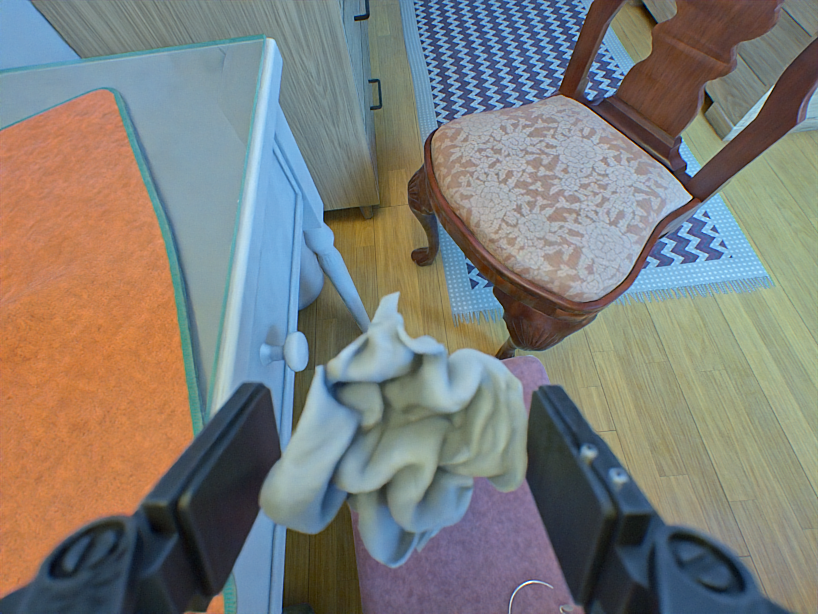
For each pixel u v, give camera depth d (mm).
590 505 62
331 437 80
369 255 1068
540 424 86
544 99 692
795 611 657
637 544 58
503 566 349
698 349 874
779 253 967
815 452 763
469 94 1342
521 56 1414
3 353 169
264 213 233
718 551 52
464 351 105
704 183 546
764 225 1008
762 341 871
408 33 1543
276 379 273
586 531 63
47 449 154
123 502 142
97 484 146
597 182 552
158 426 154
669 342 887
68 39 567
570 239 514
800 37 907
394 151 1247
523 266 524
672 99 547
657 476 766
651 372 860
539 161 579
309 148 806
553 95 695
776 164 1095
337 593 722
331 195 958
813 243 972
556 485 77
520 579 344
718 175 524
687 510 736
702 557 52
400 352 85
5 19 494
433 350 85
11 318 171
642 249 540
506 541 358
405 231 1096
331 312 996
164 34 572
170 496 58
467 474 96
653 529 60
